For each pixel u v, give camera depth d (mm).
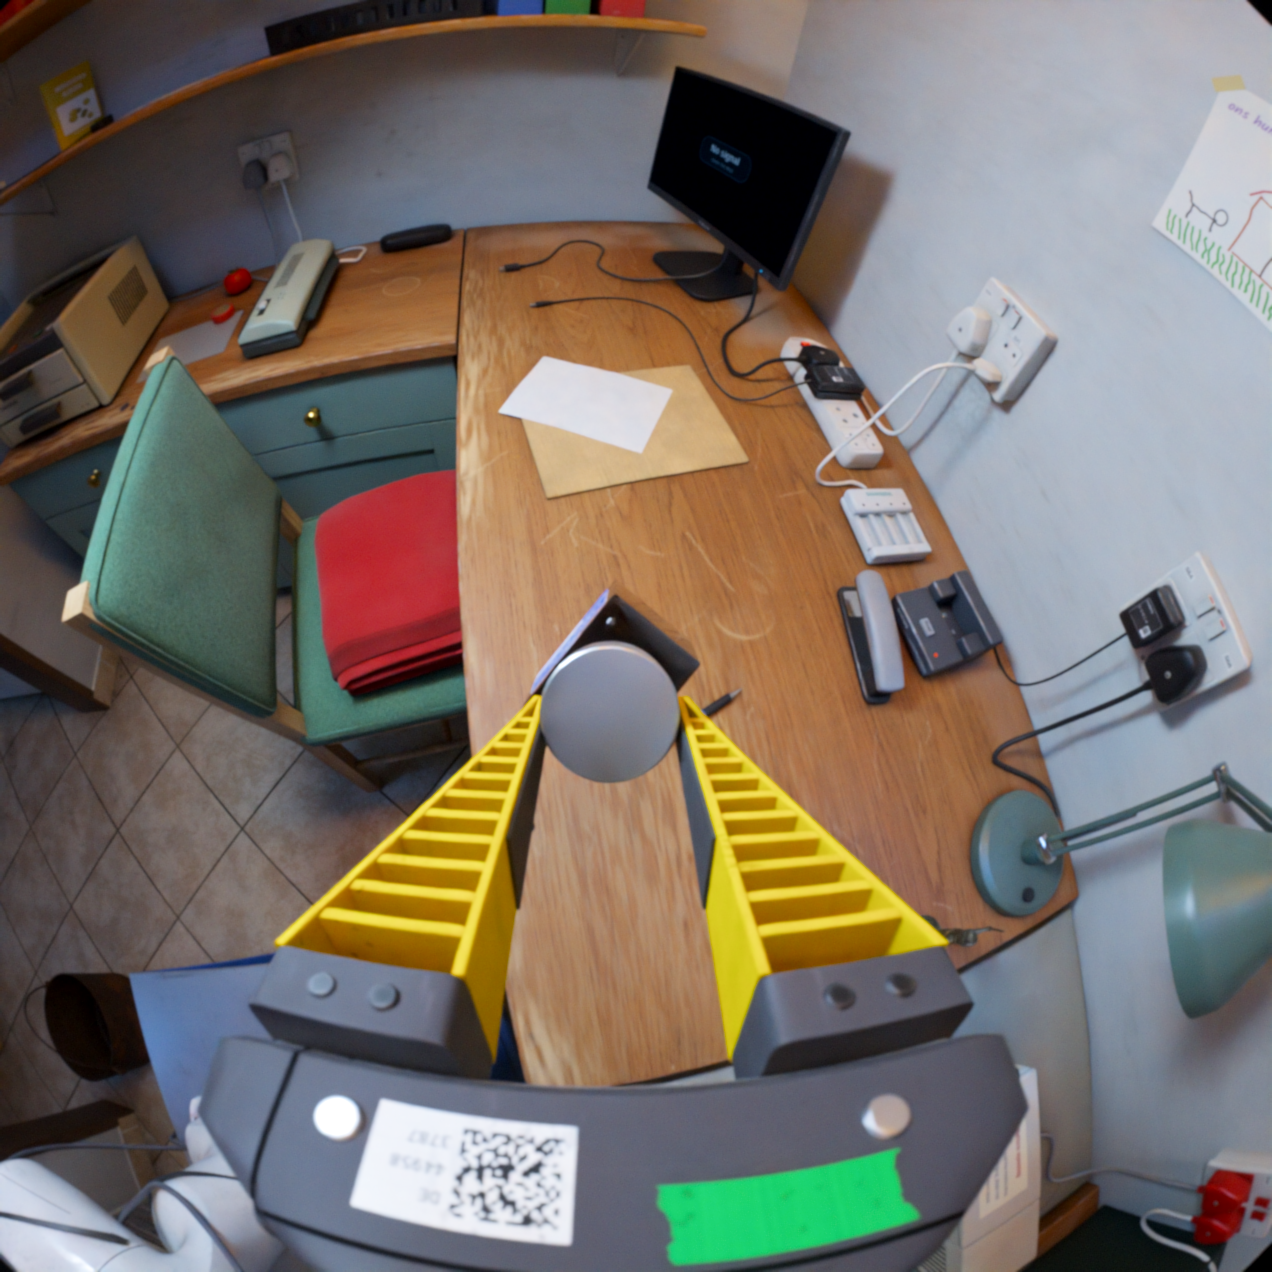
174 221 691
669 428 710
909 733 556
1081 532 482
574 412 706
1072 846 422
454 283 853
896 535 650
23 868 853
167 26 288
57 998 630
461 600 573
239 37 398
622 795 502
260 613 658
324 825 1106
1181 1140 206
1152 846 390
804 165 575
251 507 686
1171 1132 227
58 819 953
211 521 567
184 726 1148
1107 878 450
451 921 85
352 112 652
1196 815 336
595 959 433
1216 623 296
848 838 501
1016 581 599
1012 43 276
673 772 516
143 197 598
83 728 1083
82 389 608
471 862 93
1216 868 154
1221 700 314
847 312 838
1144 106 186
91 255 636
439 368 825
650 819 494
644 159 902
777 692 563
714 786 126
